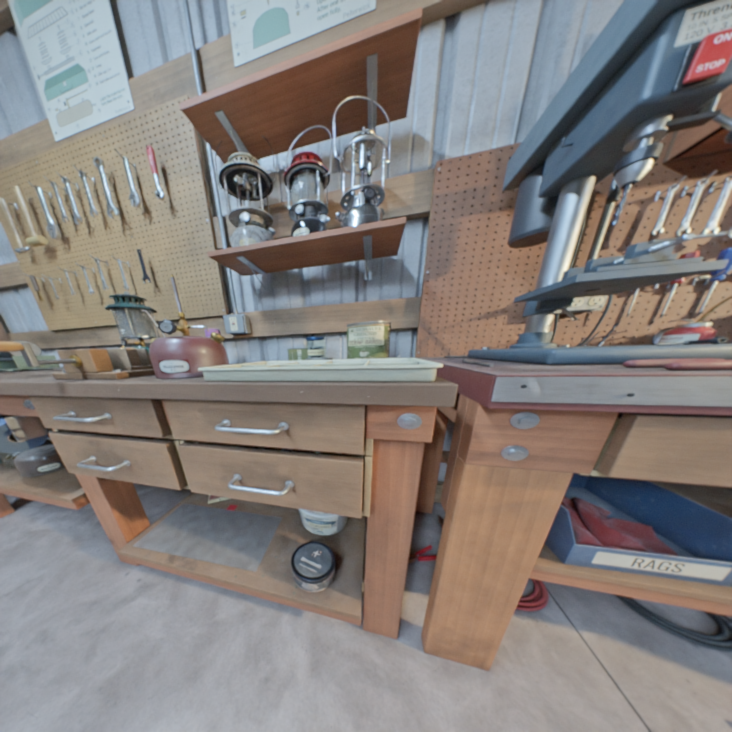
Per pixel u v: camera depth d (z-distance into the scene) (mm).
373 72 554
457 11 600
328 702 486
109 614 668
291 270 932
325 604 564
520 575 410
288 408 358
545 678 510
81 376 496
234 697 498
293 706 482
